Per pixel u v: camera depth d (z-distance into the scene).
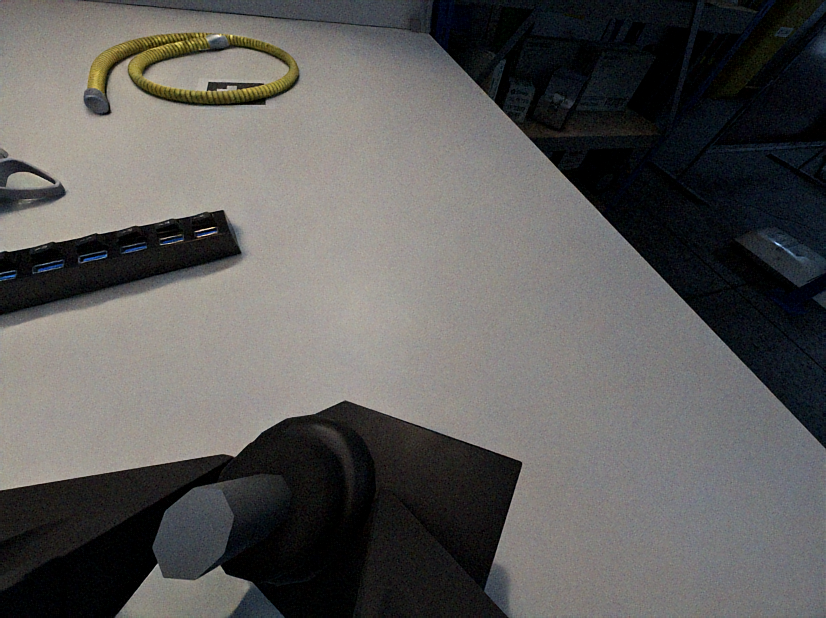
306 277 0.211
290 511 0.072
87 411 0.146
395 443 0.107
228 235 0.199
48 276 0.164
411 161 0.319
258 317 0.188
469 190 0.301
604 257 0.267
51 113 0.285
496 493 0.099
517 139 0.384
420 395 0.172
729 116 3.144
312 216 0.249
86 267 0.171
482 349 0.195
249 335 0.180
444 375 0.181
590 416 0.178
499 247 0.257
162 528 0.051
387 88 0.425
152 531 0.067
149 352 0.166
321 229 0.241
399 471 0.103
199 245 0.194
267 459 0.077
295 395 0.163
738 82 3.331
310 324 0.190
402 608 0.055
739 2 3.158
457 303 0.215
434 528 0.096
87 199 0.227
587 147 1.125
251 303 0.193
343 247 0.233
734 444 0.180
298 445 0.079
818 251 1.807
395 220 0.259
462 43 0.846
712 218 1.871
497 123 0.404
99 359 0.161
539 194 0.314
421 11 0.596
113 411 0.147
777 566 0.146
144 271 0.189
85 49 0.373
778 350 1.292
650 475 0.163
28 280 0.161
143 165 0.258
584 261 0.261
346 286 0.211
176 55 0.394
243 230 0.229
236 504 0.054
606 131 1.130
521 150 0.367
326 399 0.164
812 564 0.148
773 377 1.202
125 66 0.360
